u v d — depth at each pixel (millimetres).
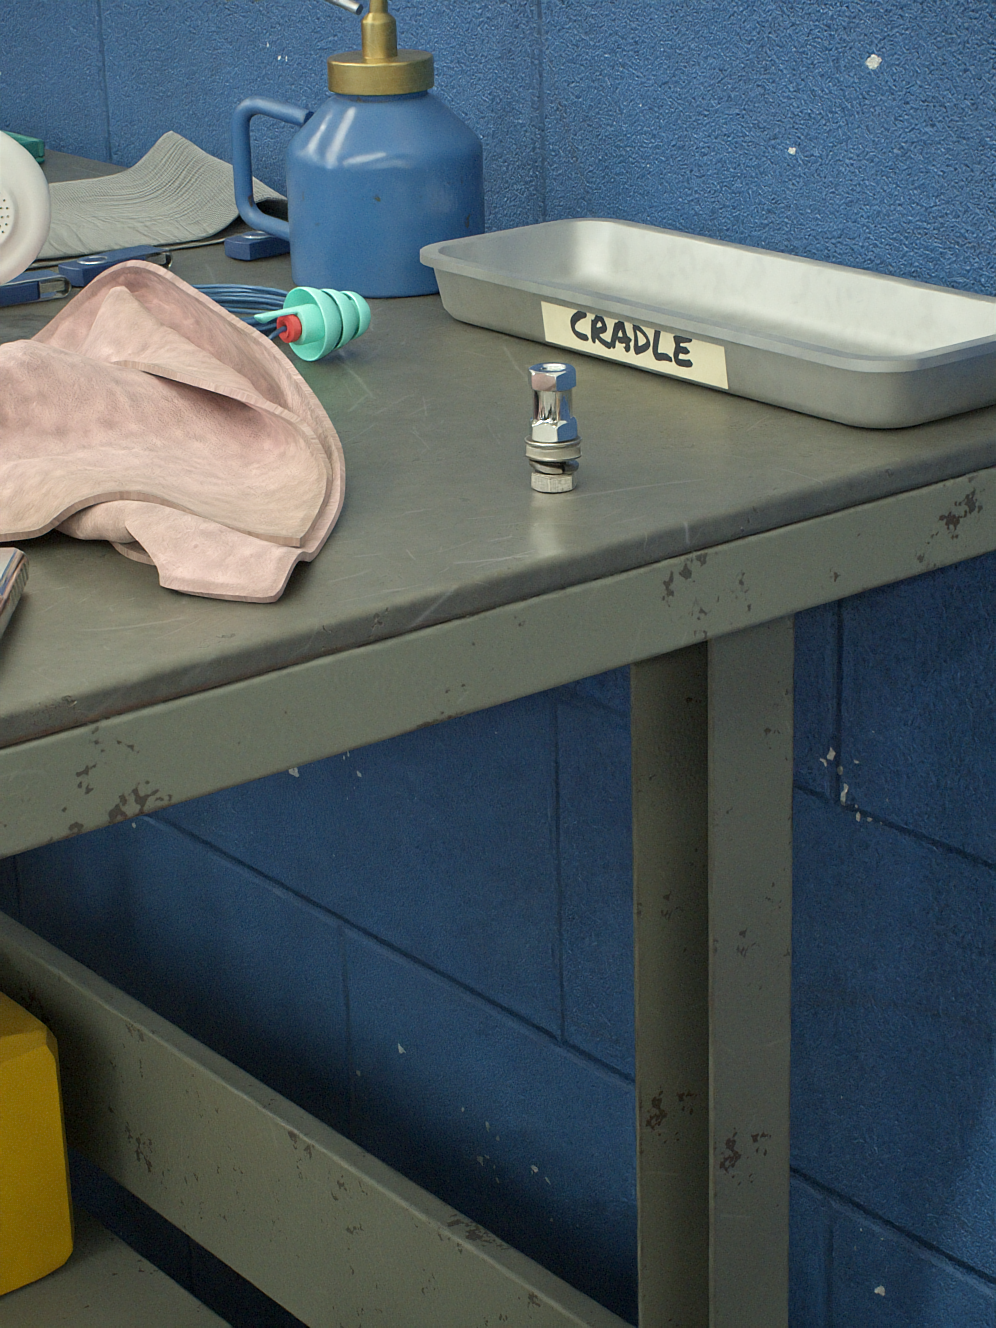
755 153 1215
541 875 1473
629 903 1417
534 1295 1306
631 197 1287
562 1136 1516
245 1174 1507
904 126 1142
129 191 1474
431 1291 1380
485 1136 1578
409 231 1238
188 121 1572
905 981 1265
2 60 1725
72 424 970
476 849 1516
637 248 1232
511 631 887
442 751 1520
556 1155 1525
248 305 1237
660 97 1255
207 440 989
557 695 1424
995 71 1097
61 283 1267
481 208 1268
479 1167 1591
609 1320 1280
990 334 1078
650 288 1225
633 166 1281
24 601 864
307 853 1660
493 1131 1570
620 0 1261
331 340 1131
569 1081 1498
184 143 1489
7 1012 1587
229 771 831
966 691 1191
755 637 1103
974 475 1008
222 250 1358
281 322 1132
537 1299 1304
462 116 1373
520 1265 1326
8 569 849
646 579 919
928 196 1141
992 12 1091
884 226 1164
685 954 1195
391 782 1568
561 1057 1499
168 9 1561
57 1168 1580
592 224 1248
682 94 1243
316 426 968
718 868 1124
